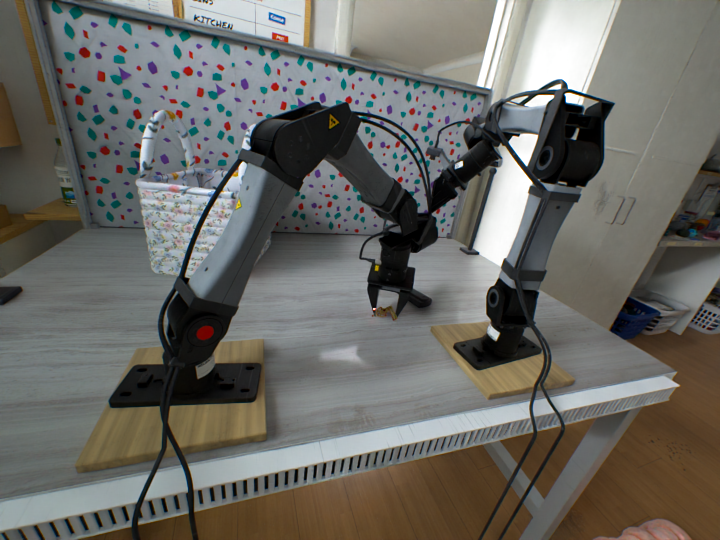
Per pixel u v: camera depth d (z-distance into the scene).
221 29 0.882
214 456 0.382
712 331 2.735
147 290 0.708
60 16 0.793
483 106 1.231
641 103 1.361
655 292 2.833
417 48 4.228
